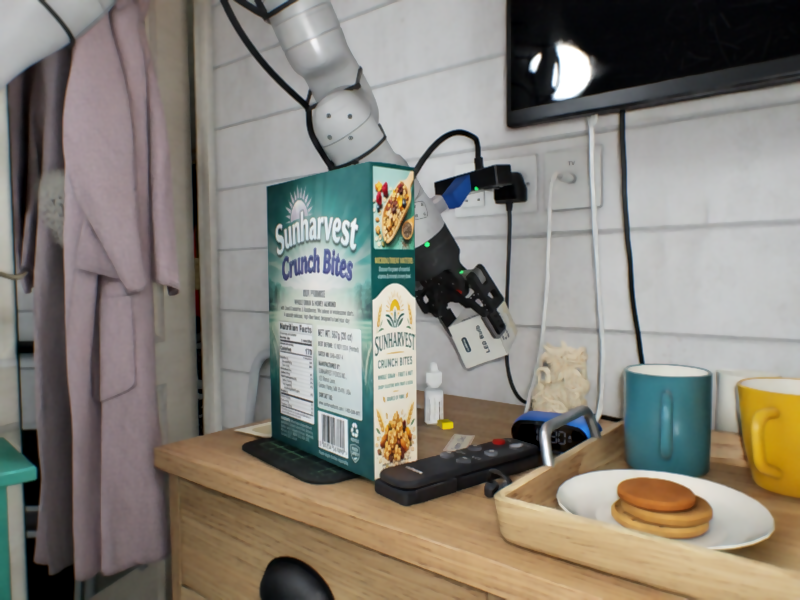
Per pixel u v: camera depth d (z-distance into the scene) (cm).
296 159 122.8
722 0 61.1
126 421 110.9
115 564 109.0
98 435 113.0
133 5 113.3
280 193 67.8
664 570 36.9
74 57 101.7
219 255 140.8
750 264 72.8
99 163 103.3
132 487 111.3
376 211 55.7
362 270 56.5
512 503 43.1
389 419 57.5
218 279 141.5
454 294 76.6
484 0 94.1
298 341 66.0
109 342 109.9
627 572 38.4
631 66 67.0
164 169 115.6
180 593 69.8
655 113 78.9
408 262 58.4
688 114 76.5
